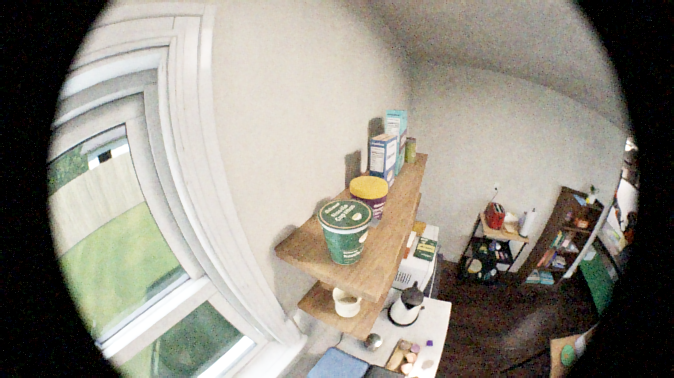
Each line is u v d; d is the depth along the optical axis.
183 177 0.183
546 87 0.796
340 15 0.394
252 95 0.258
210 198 0.219
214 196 0.225
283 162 0.362
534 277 1.225
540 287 1.125
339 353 0.424
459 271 1.888
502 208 1.371
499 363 0.593
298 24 0.285
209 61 0.160
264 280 0.334
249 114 0.264
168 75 0.123
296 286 0.476
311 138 0.428
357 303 0.415
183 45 0.119
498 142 1.348
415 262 0.906
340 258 0.318
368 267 0.322
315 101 0.409
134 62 0.078
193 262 0.280
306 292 0.534
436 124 1.643
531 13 0.178
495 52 0.704
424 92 1.574
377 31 0.651
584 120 0.556
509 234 1.229
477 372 0.630
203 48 0.144
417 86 1.584
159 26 0.075
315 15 0.315
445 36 0.745
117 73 0.067
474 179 1.620
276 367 0.381
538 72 0.628
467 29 0.566
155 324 0.138
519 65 0.709
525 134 1.138
